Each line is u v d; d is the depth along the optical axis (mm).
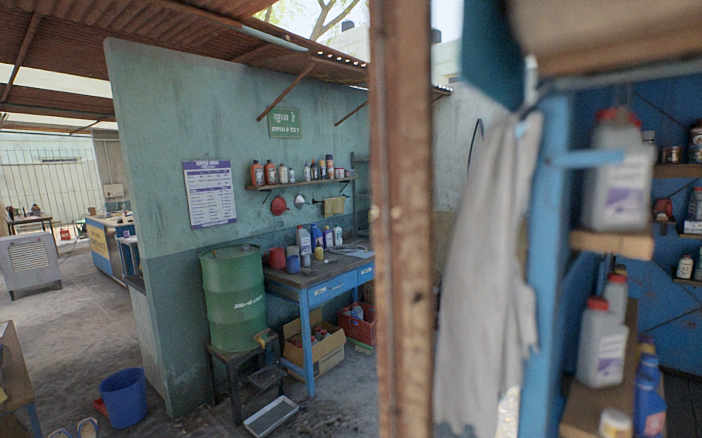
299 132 2576
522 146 611
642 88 2138
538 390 713
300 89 2558
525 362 721
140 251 1894
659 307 2270
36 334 3257
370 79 609
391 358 684
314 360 2310
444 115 3147
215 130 2085
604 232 691
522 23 428
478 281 682
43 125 6848
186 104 1942
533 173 683
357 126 3095
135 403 2030
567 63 462
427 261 590
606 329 872
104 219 4560
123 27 2244
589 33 397
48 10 1951
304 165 2656
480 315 686
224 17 2096
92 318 3556
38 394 2364
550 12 405
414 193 580
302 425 1974
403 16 538
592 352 887
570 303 1015
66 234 7876
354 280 2421
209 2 1962
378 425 1948
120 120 1730
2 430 2007
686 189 2086
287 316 2665
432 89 572
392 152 604
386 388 718
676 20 358
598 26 389
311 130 2678
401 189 603
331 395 2216
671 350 2267
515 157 629
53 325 3434
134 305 2341
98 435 1970
